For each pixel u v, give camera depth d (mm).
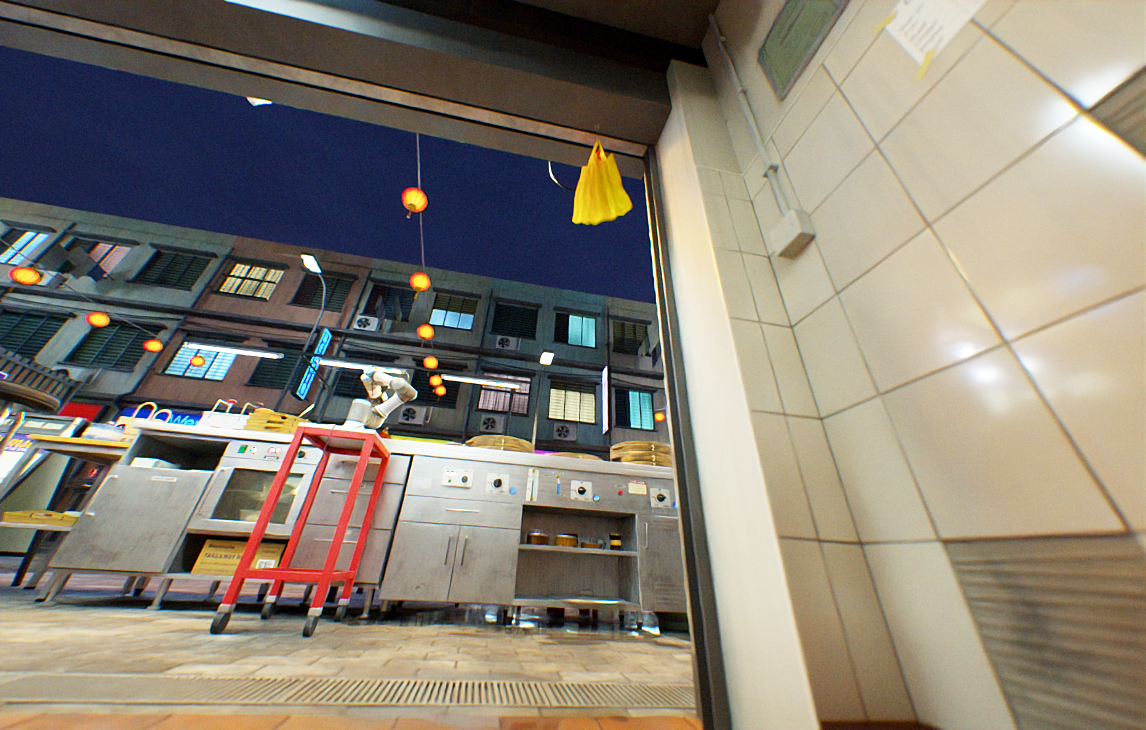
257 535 1509
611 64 1666
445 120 1667
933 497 607
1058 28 538
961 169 635
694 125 1407
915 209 701
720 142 1380
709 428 954
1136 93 462
